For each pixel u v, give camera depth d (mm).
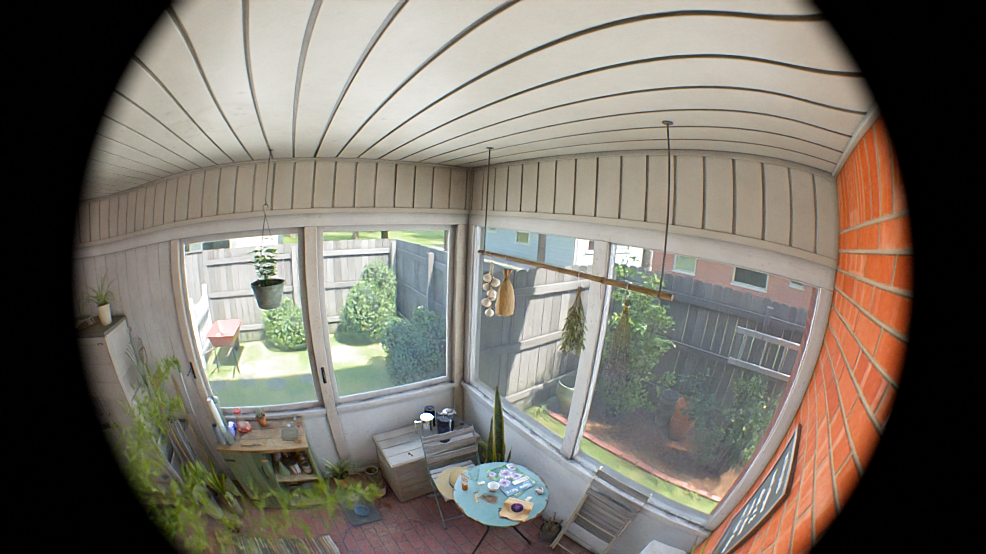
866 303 180
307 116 882
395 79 685
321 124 1015
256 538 901
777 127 468
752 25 158
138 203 734
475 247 2548
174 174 983
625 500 1324
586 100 796
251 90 520
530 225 1971
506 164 2066
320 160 1732
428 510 2013
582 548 1571
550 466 1920
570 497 1752
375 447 2402
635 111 796
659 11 276
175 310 1204
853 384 162
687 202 1117
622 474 1466
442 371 2776
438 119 1090
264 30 265
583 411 1708
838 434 145
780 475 373
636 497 1279
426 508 2032
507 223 2155
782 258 776
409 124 1149
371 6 327
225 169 1316
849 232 326
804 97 226
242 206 1464
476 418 2693
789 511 164
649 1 258
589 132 1127
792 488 230
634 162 1308
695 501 1012
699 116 677
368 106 885
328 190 1818
